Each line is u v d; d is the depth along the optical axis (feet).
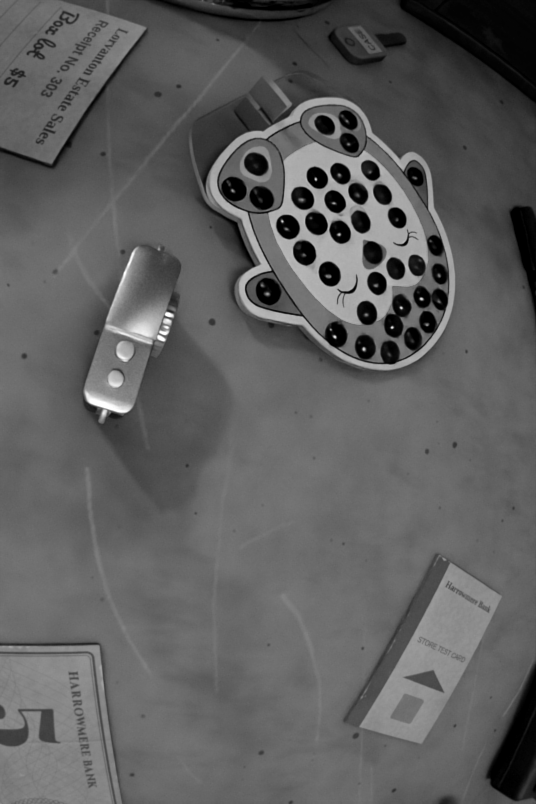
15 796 0.431
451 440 0.699
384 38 0.691
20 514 0.476
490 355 0.741
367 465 0.641
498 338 0.751
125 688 0.506
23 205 0.485
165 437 0.543
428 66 0.746
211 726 0.542
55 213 0.500
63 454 0.498
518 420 0.761
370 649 0.634
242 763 0.554
